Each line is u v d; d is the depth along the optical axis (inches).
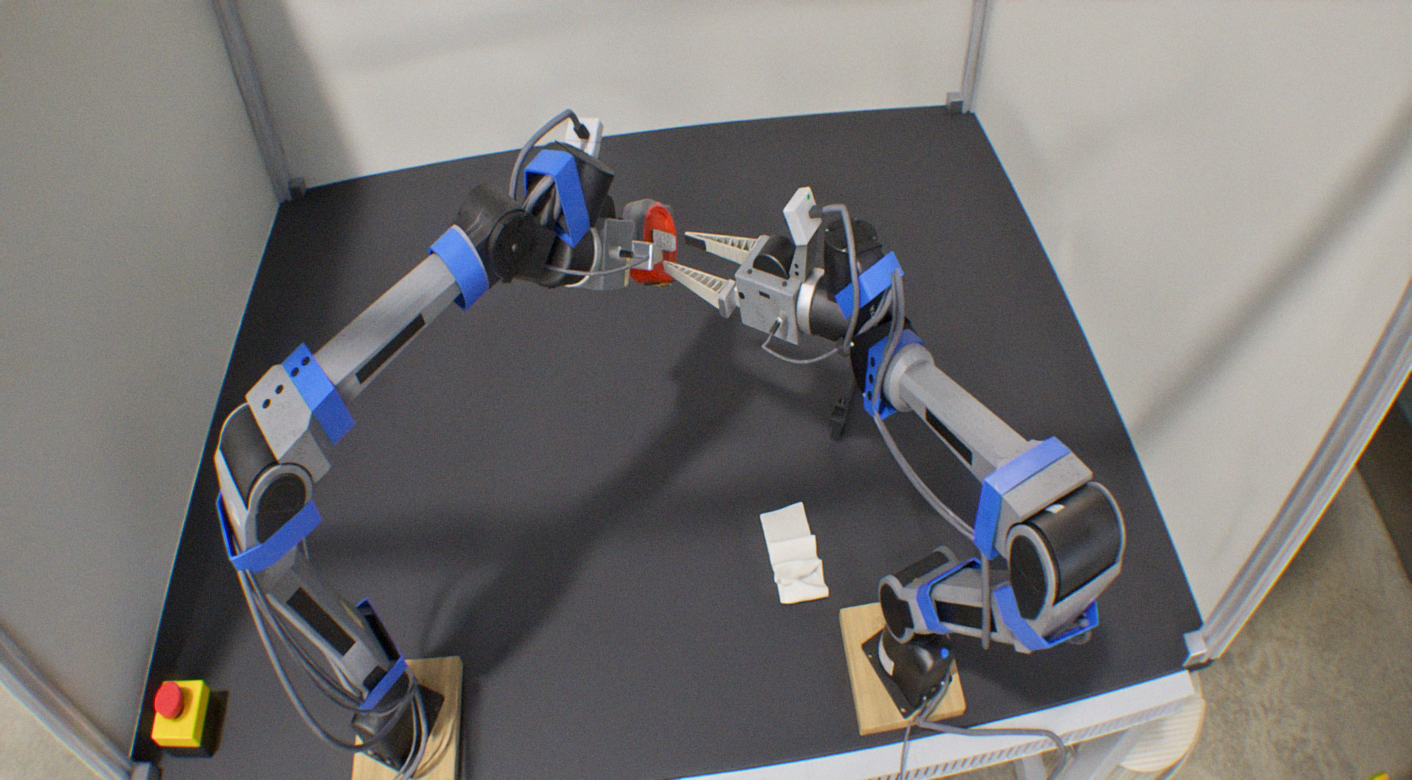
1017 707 36.07
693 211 57.84
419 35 56.88
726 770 35.95
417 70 58.63
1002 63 56.62
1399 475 69.95
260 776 36.60
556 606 41.26
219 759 37.10
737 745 36.52
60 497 34.00
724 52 60.03
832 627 39.45
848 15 58.57
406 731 35.66
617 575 42.04
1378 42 22.05
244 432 24.86
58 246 34.81
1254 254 31.45
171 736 35.59
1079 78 45.81
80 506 35.56
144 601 40.50
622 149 62.71
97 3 37.82
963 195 57.19
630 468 45.77
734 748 36.45
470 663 39.72
